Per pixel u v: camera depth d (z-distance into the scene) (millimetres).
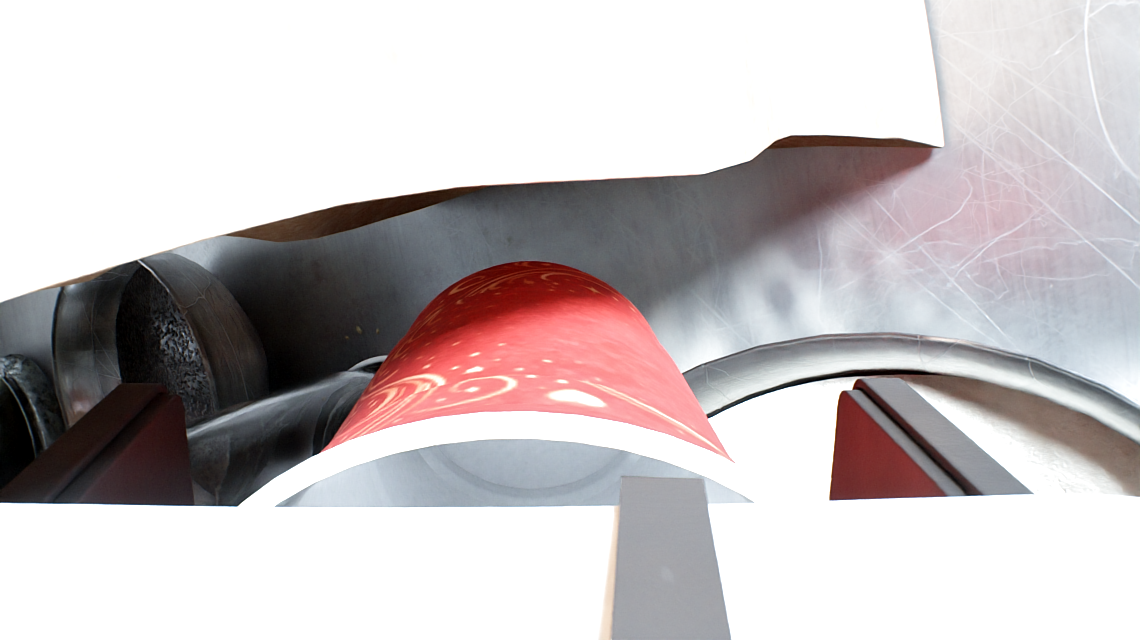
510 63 94
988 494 88
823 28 178
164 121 62
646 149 114
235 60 67
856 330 252
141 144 60
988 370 206
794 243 255
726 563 50
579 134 103
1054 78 213
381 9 80
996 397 220
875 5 197
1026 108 218
